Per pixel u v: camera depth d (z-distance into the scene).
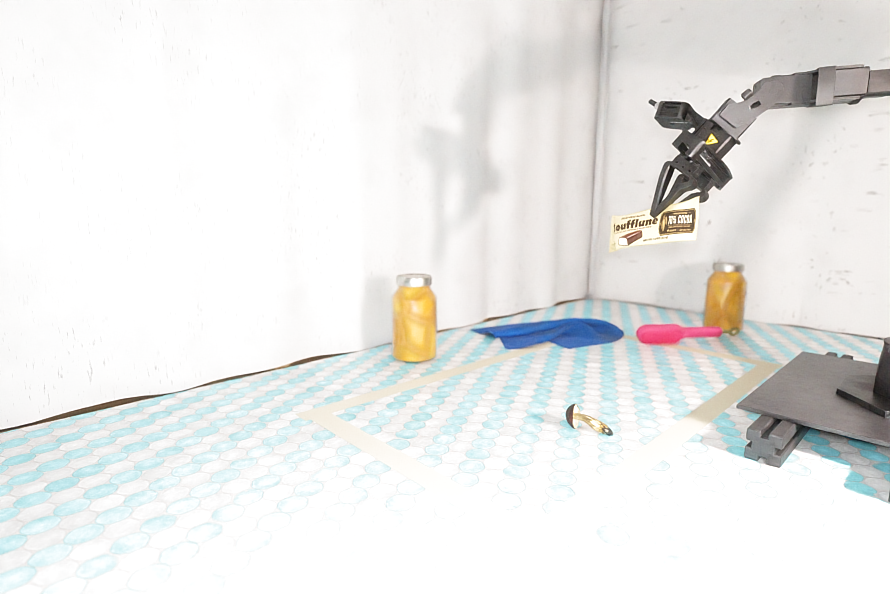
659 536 0.491
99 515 0.519
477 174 1.324
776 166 1.351
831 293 1.308
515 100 1.393
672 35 1.513
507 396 0.851
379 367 1.001
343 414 0.774
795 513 0.529
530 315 1.489
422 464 0.625
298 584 0.426
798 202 1.339
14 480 0.584
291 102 0.960
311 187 1.013
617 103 1.651
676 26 1.501
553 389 0.885
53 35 0.709
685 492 0.567
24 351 0.723
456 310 1.327
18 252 0.706
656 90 1.566
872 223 1.236
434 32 1.178
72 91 0.732
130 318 0.820
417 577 0.435
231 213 0.906
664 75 1.544
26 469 0.608
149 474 0.599
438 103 1.214
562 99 1.553
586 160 1.682
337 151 1.028
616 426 0.737
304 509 0.531
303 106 0.979
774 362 1.048
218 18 0.852
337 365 1.012
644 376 0.956
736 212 1.449
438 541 0.482
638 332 1.179
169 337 0.846
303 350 1.052
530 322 1.393
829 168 1.288
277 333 0.991
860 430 0.619
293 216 0.994
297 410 0.788
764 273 1.399
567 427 0.733
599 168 1.683
